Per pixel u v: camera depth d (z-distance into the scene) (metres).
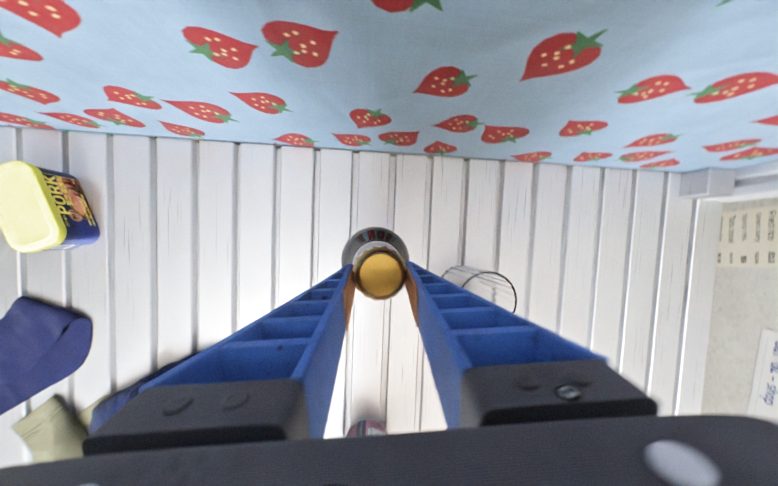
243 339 0.083
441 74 0.198
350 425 0.392
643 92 0.210
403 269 0.153
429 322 0.099
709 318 0.429
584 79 0.197
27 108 0.282
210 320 0.367
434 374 0.093
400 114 0.262
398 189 0.378
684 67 0.180
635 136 0.290
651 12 0.140
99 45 0.182
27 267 0.345
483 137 0.309
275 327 0.091
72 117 0.300
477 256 0.392
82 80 0.225
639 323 0.420
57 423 0.339
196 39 0.173
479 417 0.050
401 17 0.149
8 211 0.295
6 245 0.342
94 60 0.198
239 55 0.186
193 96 0.244
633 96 0.216
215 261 0.363
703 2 0.133
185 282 0.362
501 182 0.395
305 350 0.071
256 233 0.366
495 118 0.262
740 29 0.148
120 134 0.346
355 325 0.384
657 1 0.134
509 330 0.078
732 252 0.471
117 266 0.354
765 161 0.349
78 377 0.358
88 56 0.194
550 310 0.406
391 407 0.395
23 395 0.351
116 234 0.351
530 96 0.222
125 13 0.154
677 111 0.236
